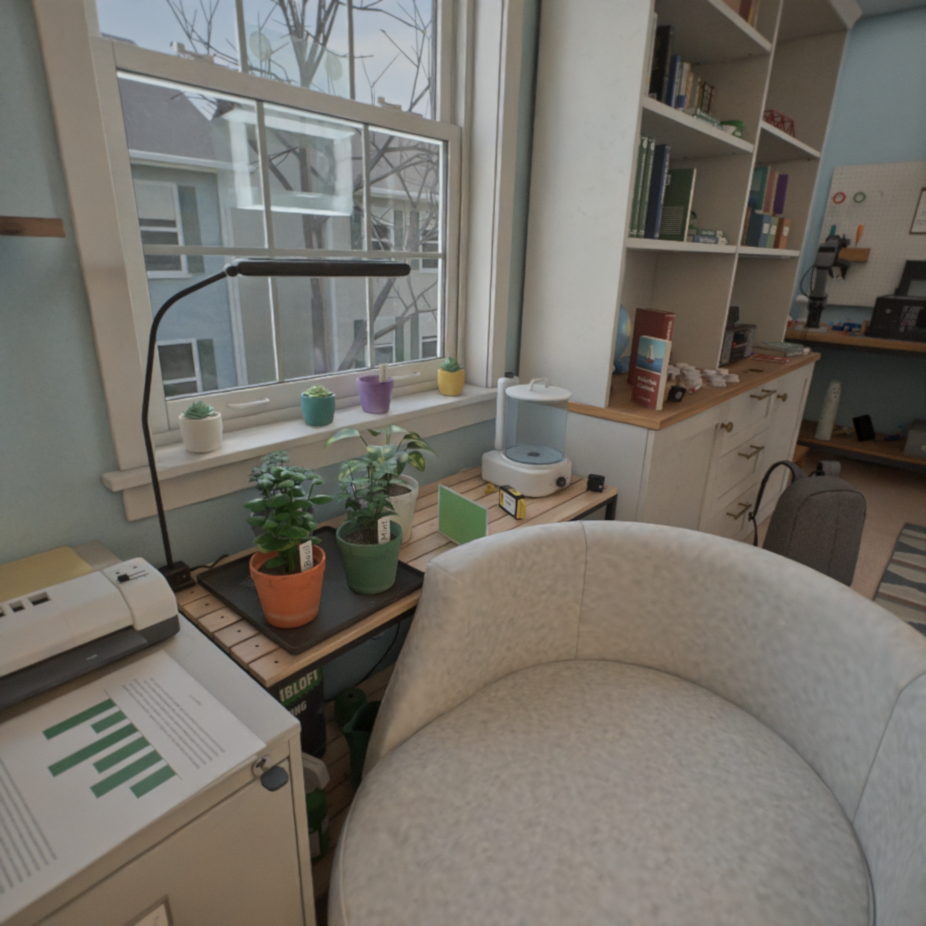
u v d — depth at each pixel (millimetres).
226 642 882
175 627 723
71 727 582
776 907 662
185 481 1059
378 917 652
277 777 567
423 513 1334
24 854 461
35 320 848
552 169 1496
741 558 953
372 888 681
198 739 572
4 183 786
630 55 1307
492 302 1571
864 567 2437
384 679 1518
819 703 862
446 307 1593
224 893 587
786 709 921
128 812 497
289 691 1147
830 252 3007
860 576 2366
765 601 928
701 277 2079
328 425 1258
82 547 938
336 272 956
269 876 629
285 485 837
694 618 1016
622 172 1380
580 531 1036
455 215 1530
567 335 1581
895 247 3361
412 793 784
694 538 1001
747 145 1839
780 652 918
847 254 3464
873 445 3331
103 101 918
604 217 1435
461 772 817
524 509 1289
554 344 1615
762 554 945
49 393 883
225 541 1165
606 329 1501
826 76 2344
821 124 2391
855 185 3415
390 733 916
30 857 459
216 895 579
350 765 1195
